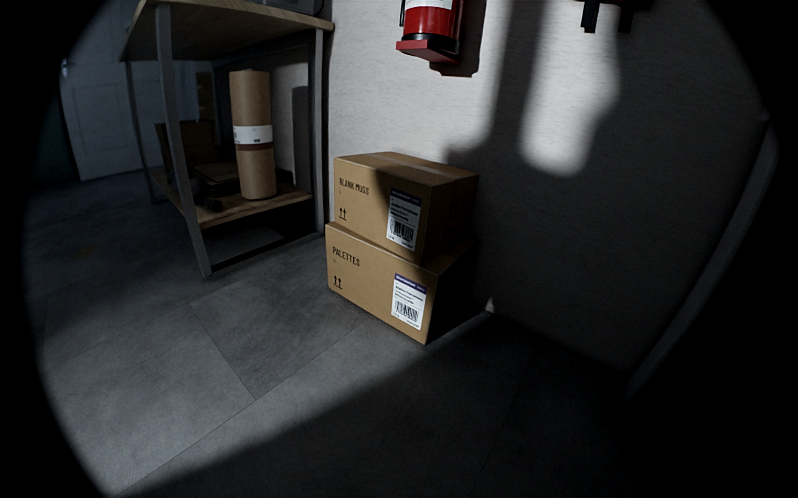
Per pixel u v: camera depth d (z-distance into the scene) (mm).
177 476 365
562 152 609
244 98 846
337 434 502
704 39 346
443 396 606
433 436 519
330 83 979
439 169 709
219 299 801
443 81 724
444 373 664
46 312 580
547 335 791
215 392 533
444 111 756
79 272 780
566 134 589
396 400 587
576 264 675
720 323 409
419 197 586
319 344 705
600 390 628
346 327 772
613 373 678
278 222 1340
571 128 578
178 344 623
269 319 760
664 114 448
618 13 427
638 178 524
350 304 862
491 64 632
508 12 557
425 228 604
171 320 689
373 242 738
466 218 764
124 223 1167
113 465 336
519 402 599
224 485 376
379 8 748
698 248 480
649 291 576
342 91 957
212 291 829
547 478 442
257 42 1033
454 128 756
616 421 545
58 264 791
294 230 1278
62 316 590
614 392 621
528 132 641
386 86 840
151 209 1348
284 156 1332
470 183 701
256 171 981
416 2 521
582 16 456
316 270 1007
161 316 694
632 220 558
